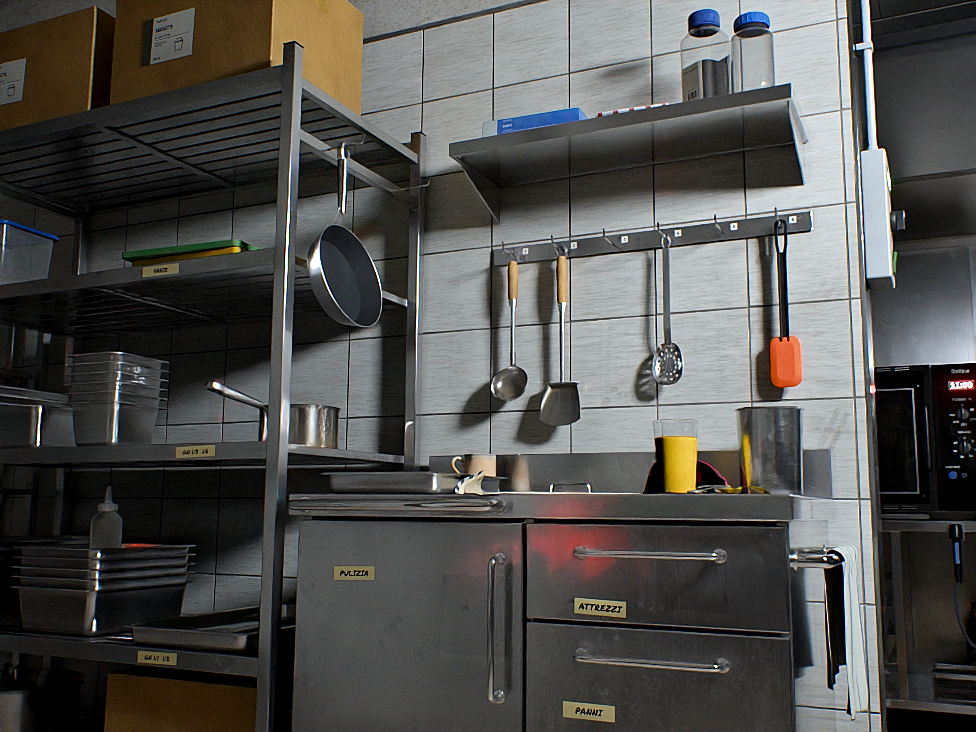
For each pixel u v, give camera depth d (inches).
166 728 73.60
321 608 68.06
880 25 145.92
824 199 77.78
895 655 146.37
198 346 104.67
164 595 86.94
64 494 108.40
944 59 133.10
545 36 91.06
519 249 88.90
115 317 99.64
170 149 93.69
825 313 76.55
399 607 65.36
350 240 79.07
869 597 72.41
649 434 81.47
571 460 82.83
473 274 90.99
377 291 80.23
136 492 105.73
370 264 80.37
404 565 65.63
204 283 84.09
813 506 62.75
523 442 86.43
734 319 79.63
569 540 60.74
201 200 107.36
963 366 139.17
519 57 91.98
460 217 92.44
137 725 74.84
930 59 133.90
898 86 135.28
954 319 166.26
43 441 86.13
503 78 92.43
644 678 57.54
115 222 112.82
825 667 67.46
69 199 108.53
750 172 80.72
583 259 86.26
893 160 134.24
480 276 90.63
